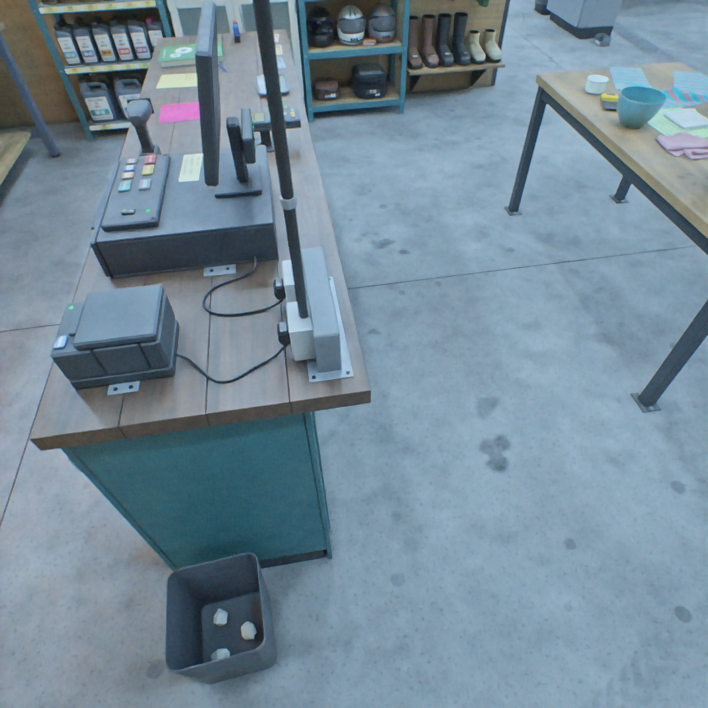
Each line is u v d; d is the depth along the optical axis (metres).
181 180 1.295
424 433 2.000
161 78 2.087
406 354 2.288
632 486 1.829
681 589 1.589
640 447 1.938
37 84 3.833
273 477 1.184
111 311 0.940
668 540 1.694
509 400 2.102
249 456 1.095
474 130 3.827
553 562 1.653
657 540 1.695
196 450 1.043
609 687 1.418
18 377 2.239
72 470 1.918
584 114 2.170
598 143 2.134
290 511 1.341
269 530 1.412
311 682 1.440
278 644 1.506
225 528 1.354
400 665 1.464
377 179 3.356
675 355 1.842
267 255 1.224
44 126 3.511
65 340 0.912
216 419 0.947
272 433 1.042
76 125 4.025
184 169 1.334
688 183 1.769
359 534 1.728
